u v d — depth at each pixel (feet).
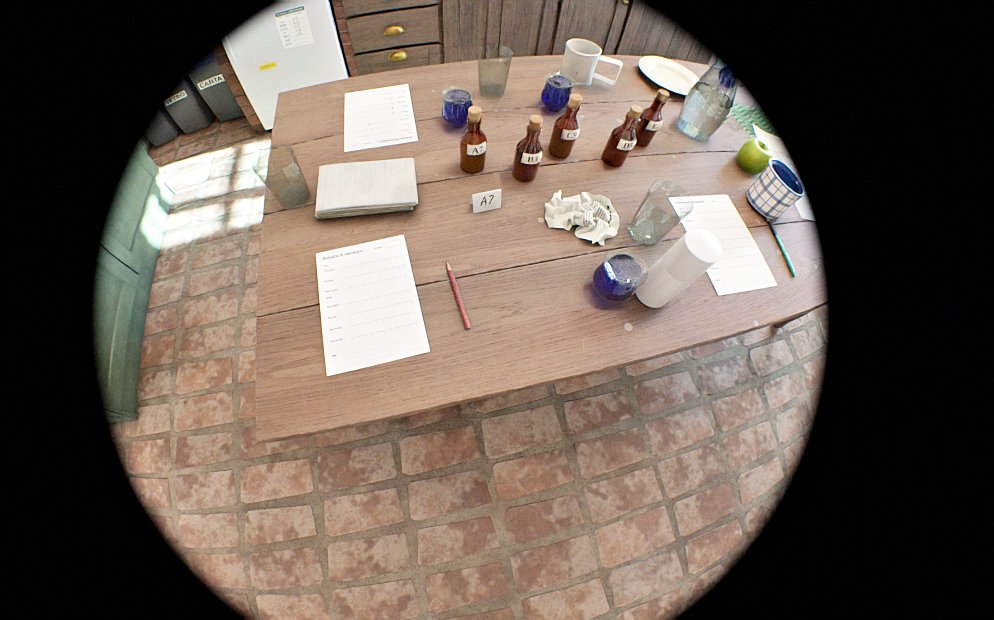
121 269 3.724
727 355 4.071
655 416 3.781
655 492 3.441
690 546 3.190
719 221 1.809
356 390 1.426
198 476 3.461
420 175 1.913
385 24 4.489
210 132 5.834
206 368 3.978
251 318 4.252
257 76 4.615
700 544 3.189
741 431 3.675
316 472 3.539
